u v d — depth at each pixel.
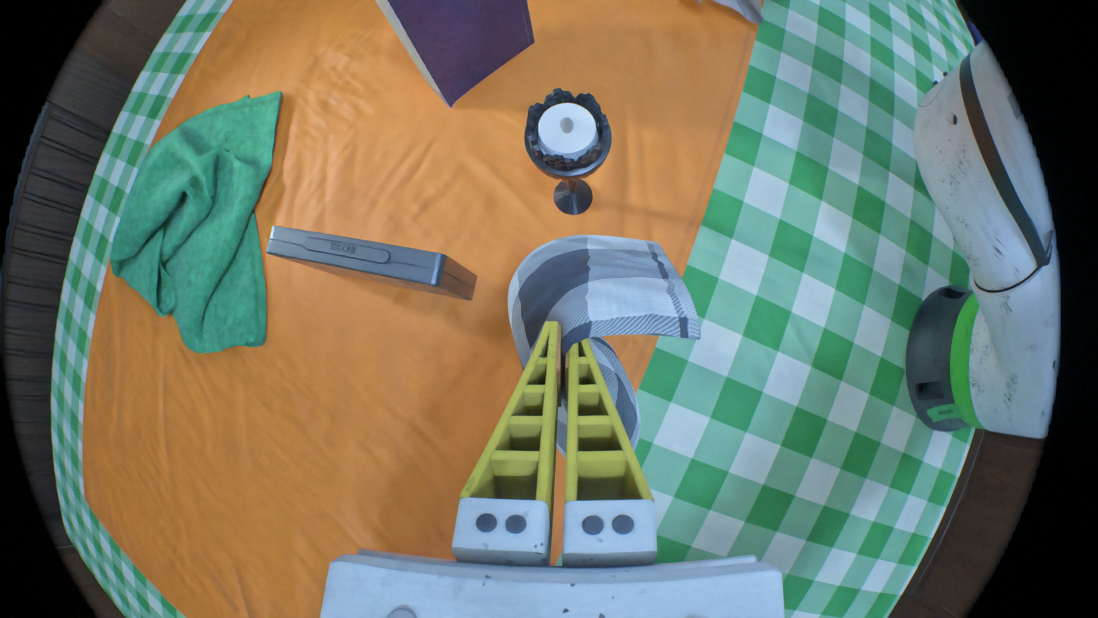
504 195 0.415
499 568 0.091
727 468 0.378
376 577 0.078
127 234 0.410
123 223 0.405
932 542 0.851
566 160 0.267
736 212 0.393
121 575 0.450
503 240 0.413
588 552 0.086
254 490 0.424
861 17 0.388
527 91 0.421
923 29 0.375
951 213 0.212
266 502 0.422
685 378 0.388
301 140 0.445
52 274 0.526
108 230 0.483
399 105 0.434
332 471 0.415
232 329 0.418
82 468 0.469
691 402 0.386
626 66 0.412
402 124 0.432
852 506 0.359
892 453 0.358
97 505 0.460
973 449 0.847
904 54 0.379
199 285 0.414
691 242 0.395
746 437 0.378
